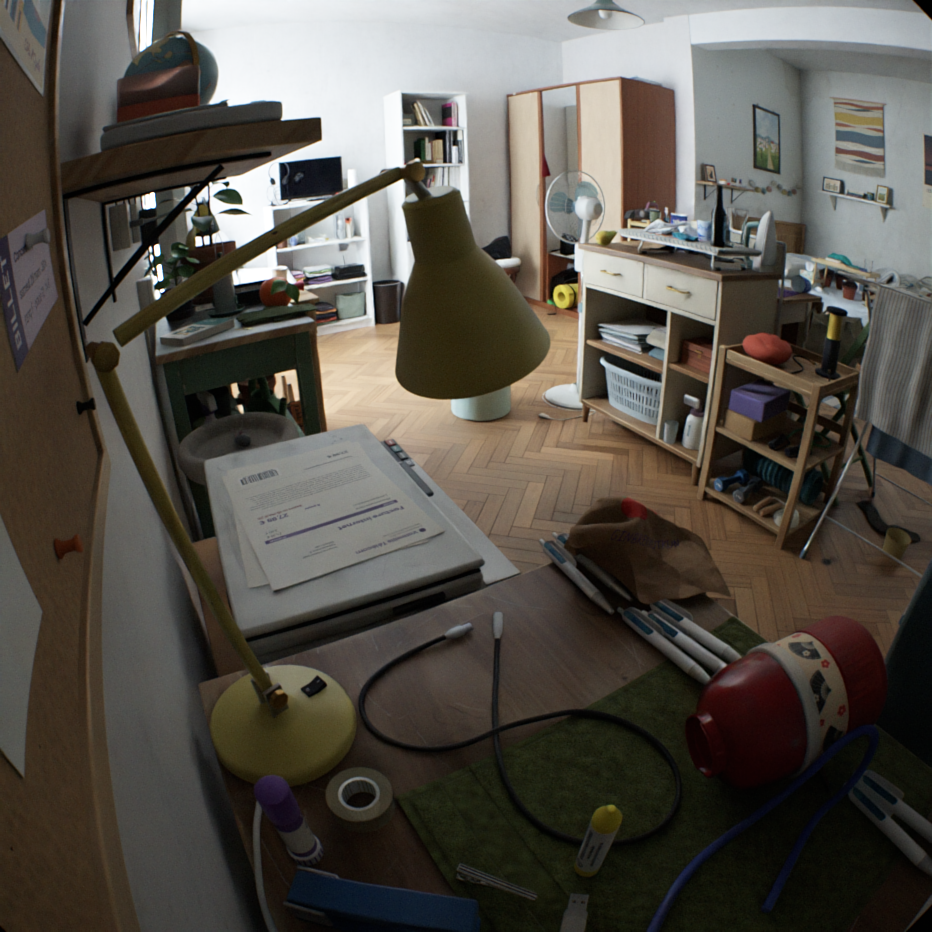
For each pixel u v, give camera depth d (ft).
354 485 2.563
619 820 0.889
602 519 2.024
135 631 1.198
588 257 7.881
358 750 1.374
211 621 2.455
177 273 5.179
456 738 1.410
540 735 1.389
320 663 1.658
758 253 6.047
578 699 1.508
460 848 1.098
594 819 0.902
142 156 1.024
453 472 7.788
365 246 14.054
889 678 1.290
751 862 0.951
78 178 0.965
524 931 0.894
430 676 1.614
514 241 16.594
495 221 16.450
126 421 0.890
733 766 1.038
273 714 1.332
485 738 1.382
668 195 12.804
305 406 4.982
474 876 0.983
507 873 1.032
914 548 5.557
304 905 0.873
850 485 7.022
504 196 16.230
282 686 1.471
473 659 1.670
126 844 0.540
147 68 1.604
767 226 6.057
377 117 13.480
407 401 10.087
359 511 2.373
